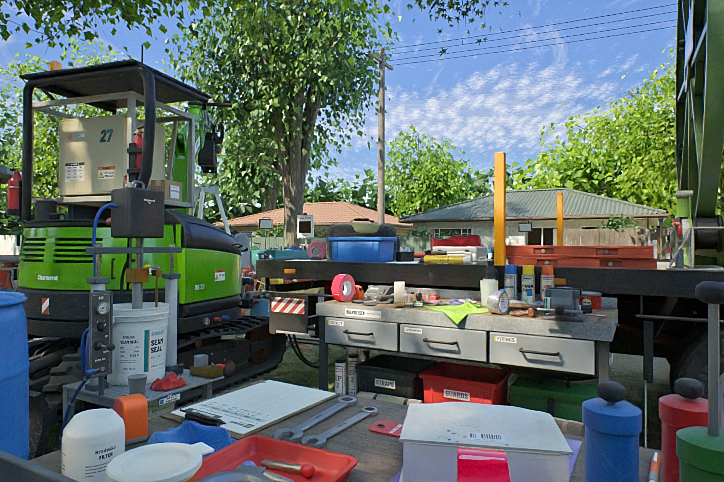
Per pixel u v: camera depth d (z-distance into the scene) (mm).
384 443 884
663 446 521
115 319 2312
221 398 1119
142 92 3935
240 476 600
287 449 802
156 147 4141
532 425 779
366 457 825
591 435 496
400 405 1095
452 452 709
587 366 1894
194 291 3396
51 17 12970
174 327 2613
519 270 2574
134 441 871
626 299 3715
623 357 4888
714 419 417
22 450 1737
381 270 2972
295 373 4195
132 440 869
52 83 3566
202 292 3481
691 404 502
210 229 3637
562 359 1938
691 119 3227
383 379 2519
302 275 3260
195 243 3413
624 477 478
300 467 742
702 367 2226
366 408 1049
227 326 3985
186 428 840
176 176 4773
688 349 2382
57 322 3128
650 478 732
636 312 2985
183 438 836
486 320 2092
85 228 3145
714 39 2223
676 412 502
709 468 400
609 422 480
